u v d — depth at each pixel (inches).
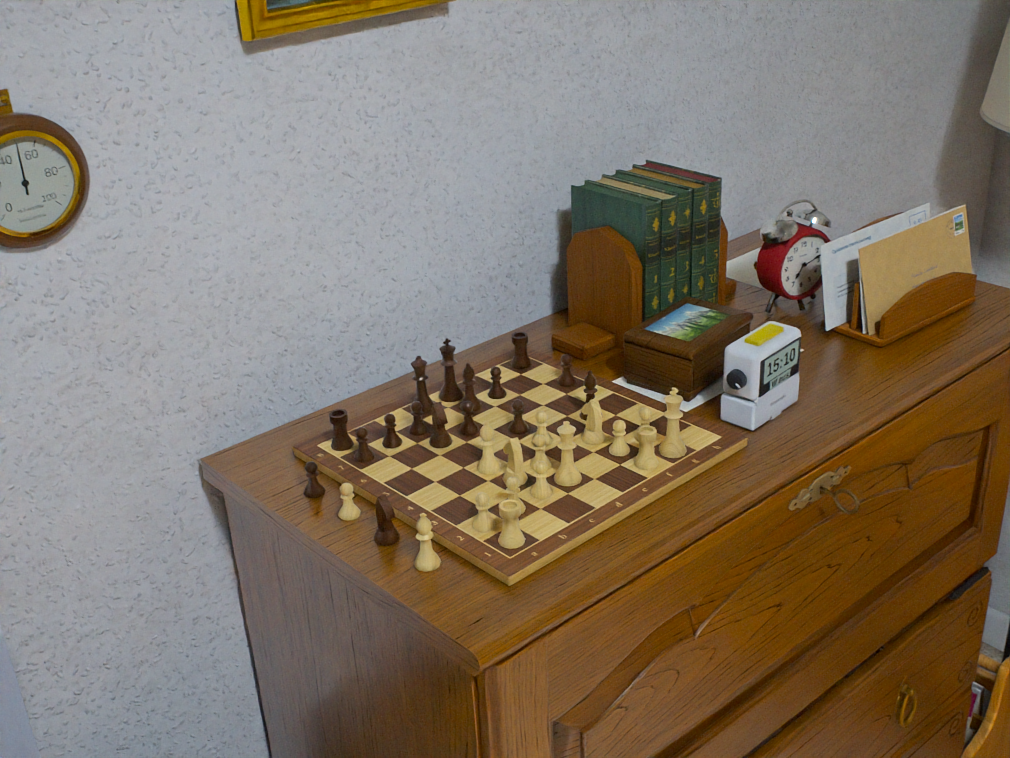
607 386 53.93
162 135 45.75
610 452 48.58
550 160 59.78
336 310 53.97
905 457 55.65
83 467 48.11
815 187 75.98
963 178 88.34
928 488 58.52
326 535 45.27
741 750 54.28
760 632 51.92
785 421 51.19
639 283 56.58
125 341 47.53
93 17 42.58
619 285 56.91
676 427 47.79
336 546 44.58
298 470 49.68
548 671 42.37
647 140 64.06
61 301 45.23
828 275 57.40
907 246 58.26
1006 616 103.48
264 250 50.43
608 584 42.11
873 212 81.56
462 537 43.84
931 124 82.85
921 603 62.46
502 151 57.47
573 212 58.71
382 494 46.78
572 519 44.51
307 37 48.50
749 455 48.84
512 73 56.30
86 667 51.31
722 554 47.63
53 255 44.44
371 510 46.65
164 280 47.80
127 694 53.21
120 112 44.36
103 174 44.70
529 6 55.66
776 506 49.23
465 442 50.08
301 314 52.77
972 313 59.93
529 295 61.93
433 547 44.19
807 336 58.56
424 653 42.99
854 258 58.37
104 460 48.64
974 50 83.44
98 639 51.25
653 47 62.04
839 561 54.72
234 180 48.42
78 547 49.15
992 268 93.45
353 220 52.98
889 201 82.48
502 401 53.18
